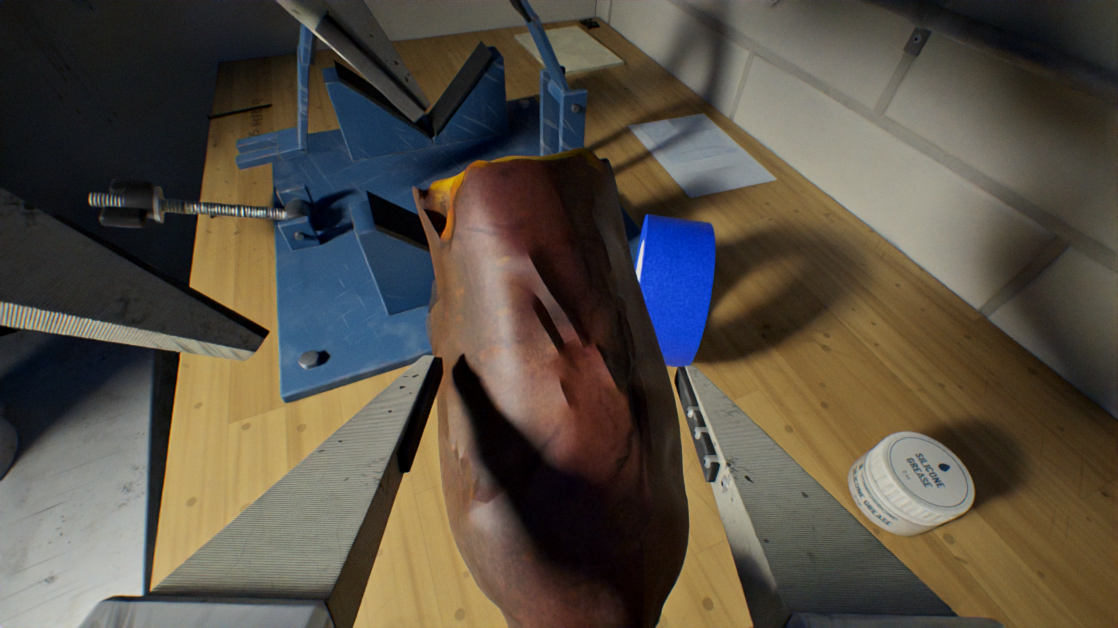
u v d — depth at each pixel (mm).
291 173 550
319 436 351
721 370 401
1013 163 401
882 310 451
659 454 111
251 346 80
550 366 110
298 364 378
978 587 298
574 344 113
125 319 68
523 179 123
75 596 419
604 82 761
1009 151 401
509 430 108
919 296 465
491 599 109
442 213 143
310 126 644
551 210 122
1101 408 387
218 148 602
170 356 634
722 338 423
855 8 487
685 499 123
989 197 424
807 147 587
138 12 707
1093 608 292
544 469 102
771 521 80
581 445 103
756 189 577
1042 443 365
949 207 456
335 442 91
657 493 107
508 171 123
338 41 122
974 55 405
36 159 784
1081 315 387
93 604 416
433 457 343
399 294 400
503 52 828
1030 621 287
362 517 77
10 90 712
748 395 385
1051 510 331
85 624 59
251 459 338
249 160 400
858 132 520
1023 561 309
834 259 497
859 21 487
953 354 419
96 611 60
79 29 695
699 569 300
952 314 451
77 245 66
